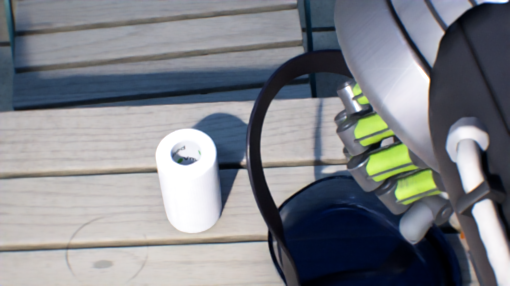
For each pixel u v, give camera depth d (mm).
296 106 965
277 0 1380
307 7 1460
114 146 949
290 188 919
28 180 933
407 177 672
